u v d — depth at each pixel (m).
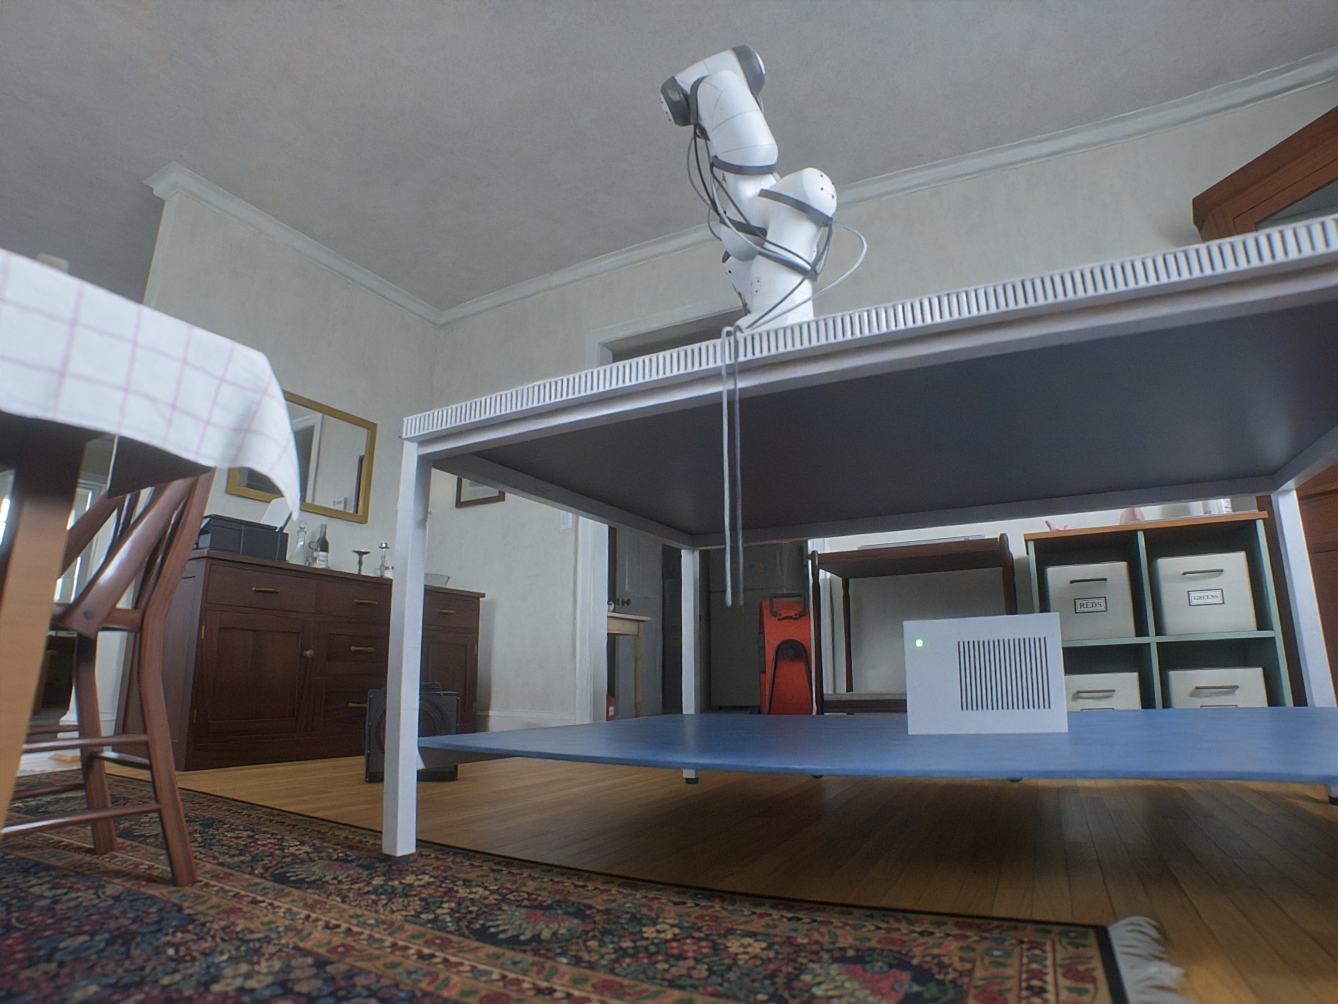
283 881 1.094
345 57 2.395
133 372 0.654
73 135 2.717
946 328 0.938
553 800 1.993
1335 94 2.404
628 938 0.907
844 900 1.068
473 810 1.809
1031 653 1.338
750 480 1.787
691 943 0.889
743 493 1.915
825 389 1.210
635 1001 0.717
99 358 0.630
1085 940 0.833
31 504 0.701
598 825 1.663
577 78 2.557
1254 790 1.736
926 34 2.339
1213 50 2.367
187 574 2.418
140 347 0.663
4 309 0.574
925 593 2.789
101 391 0.628
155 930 0.869
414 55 2.406
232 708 2.408
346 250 3.624
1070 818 1.549
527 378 3.977
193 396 0.721
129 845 1.280
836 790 2.127
